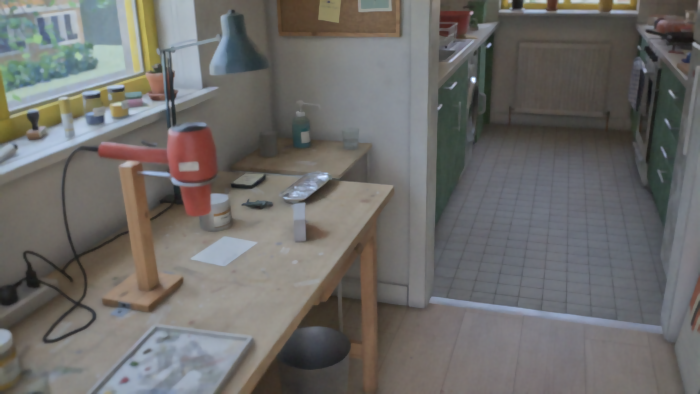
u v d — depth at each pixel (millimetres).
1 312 1292
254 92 2530
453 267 3168
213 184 2112
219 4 2215
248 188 2058
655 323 2642
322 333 2156
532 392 2251
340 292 2408
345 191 2017
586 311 2748
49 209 1539
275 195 1999
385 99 2547
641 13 5125
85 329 1293
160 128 1948
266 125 2661
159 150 1252
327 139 2685
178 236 1721
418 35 2407
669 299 2502
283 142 2643
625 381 2291
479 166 4658
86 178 1654
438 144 3232
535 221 3680
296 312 1338
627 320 2670
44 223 1527
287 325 1292
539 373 2352
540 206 3894
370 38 2482
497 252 3313
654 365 2374
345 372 2022
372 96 2560
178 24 2104
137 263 1381
